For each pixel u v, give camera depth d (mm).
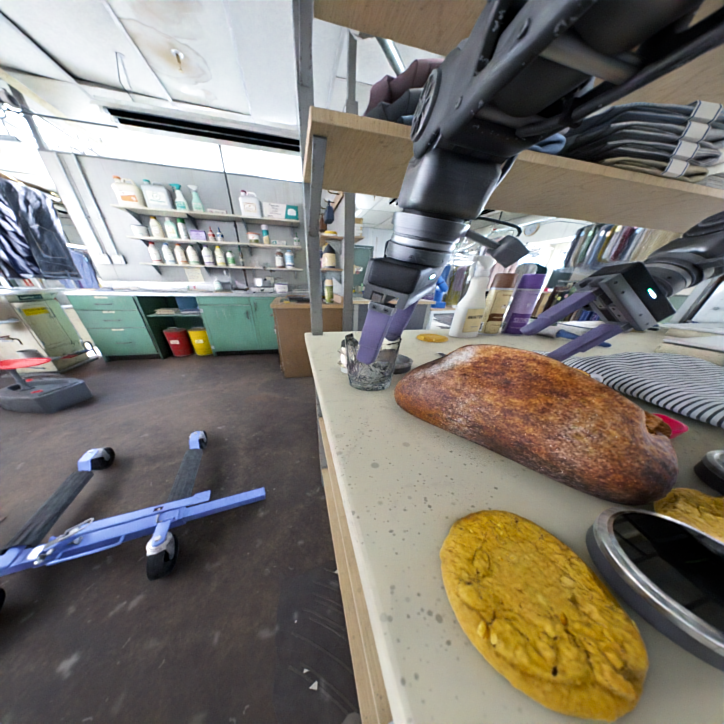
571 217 691
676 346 556
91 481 1023
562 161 398
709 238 274
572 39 86
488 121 132
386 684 107
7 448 1200
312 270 586
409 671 98
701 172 470
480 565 127
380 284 219
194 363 2438
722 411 265
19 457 1144
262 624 618
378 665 292
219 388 1907
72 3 1219
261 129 1750
